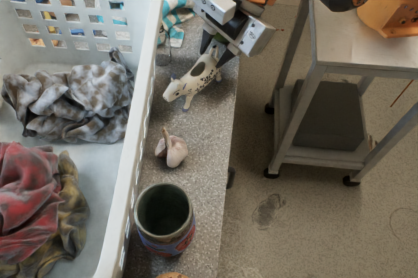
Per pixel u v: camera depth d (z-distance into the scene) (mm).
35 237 442
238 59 755
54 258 498
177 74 731
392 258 1452
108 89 613
